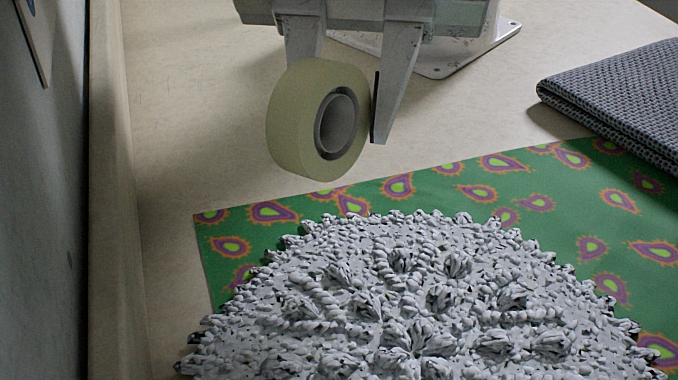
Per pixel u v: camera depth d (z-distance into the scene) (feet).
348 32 1.755
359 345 0.951
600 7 1.956
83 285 0.859
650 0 7.058
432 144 1.388
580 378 0.896
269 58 1.713
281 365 0.905
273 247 1.135
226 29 1.859
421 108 1.505
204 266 1.105
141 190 1.272
